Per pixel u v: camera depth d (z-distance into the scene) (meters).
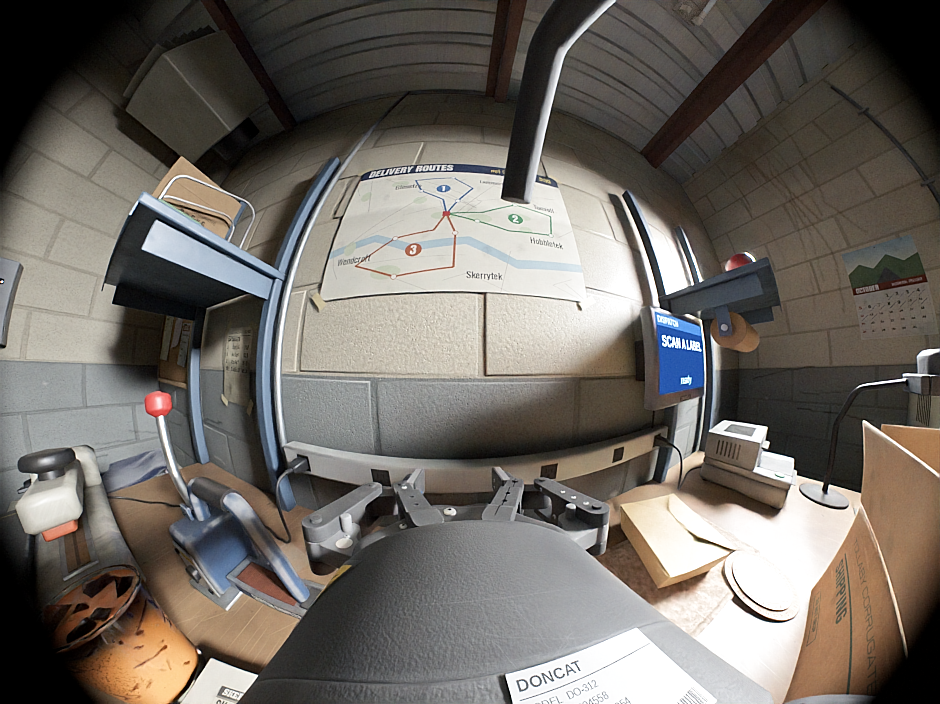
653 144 0.401
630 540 0.176
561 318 0.329
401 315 0.294
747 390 0.440
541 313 0.324
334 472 0.221
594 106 0.330
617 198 0.393
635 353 0.332
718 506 0.142
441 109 0.338
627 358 0.349
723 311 0.191
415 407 0.290
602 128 0.454
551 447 0.316
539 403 0.317
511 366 0.312
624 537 0.195
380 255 0.289
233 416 0.218
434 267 0.301
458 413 0.299
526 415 0.313
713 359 0.367
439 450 0.291
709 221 0.503
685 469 0.317
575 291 0.334
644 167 0.485
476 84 0.307
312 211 0.254
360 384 0.280
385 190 0.295
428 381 0.296
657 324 0.217
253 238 0.237
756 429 0.159
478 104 0.366
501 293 0.316
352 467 0.227
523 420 0.312
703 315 0.359
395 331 0.292
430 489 0.242
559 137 0.393
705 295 0.226
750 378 0.425
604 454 0.281
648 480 0.350
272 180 0.239
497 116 0.368
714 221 0.467
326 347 0.273
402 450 0.283
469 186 0.319
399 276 0.293
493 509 0.058
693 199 0.542
